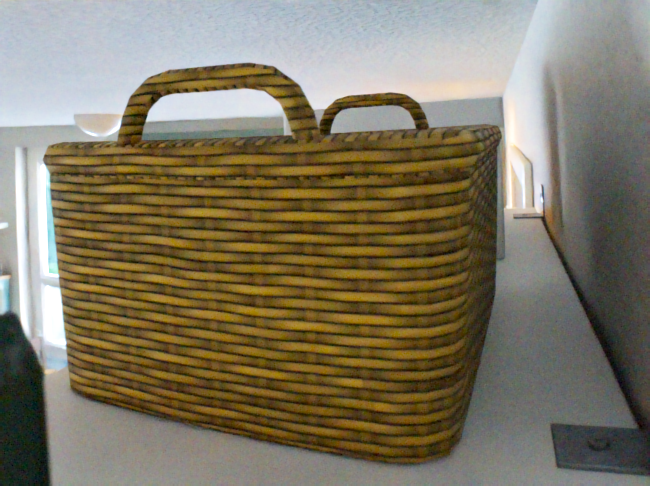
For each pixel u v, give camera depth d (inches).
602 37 11.21
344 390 8.14
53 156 11.15
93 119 122.37
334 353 8.28
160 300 9.85
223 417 9.07
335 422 8.15
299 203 8.79
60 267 11.12
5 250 219.81
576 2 14.08
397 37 33.29
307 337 8.52
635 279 9.14
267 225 9.01
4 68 42.41
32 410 4.06
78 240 10.82
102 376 10.35
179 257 9.73
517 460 7.41
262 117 177.71
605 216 11.88
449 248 7.94
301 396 8.46
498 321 13.58
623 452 7.02
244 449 8.55
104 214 10.56
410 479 7.30
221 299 9.29
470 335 8.89
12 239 218.73
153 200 10.07
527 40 33.12
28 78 49.65
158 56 38.23
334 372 8.25
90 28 27.99
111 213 10.49
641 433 7.42
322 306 8.45
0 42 31.12
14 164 222.03
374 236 8.18
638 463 6.71
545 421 8.40
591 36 12.45
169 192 9.92
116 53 36.38
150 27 28.21
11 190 221.40
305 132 8.85
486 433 8.30
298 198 8.81
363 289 8.18
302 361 8.52
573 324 12.62
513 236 24.05
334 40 33.74
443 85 74.13
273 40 33.12
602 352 10.78
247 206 9.21
